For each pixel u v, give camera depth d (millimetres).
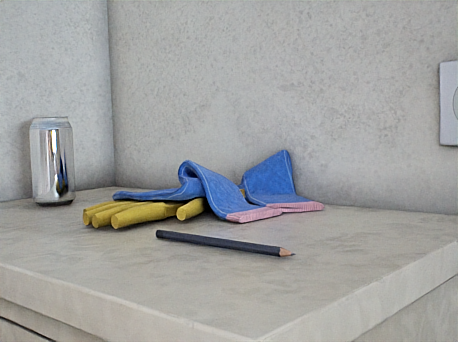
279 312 355
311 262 472
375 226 610
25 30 988
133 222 653
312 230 603
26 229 679
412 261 463
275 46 840
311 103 804
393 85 718
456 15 658
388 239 545
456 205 676
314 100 801
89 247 565
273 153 858
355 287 399
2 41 957
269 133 861
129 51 1076
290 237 572
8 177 973
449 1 662
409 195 715
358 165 761
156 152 1045
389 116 725
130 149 1098
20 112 986
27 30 990
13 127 977
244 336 319
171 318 358
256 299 382
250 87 879
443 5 667
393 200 730
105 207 685
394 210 704
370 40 735
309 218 673
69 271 476
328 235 574
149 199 708
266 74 856
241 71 889
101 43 1106
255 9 860
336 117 778
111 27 1108
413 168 709
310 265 463
